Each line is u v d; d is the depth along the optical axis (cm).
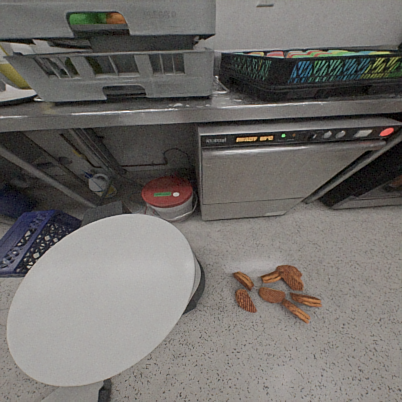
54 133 95.7
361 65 38.3
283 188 72.8
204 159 46.7
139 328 23.2
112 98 47.4
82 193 134.4
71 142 102.6
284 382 57.5
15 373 60.6
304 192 78.5
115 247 32.4
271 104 39.4
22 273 54.9
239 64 49.2
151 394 56.2
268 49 66.0
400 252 91.4
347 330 67.4
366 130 43.7
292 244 96.4
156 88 39.9
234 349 64.0
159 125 96.3
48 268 29.8
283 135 43.0
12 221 78.4
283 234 101.6
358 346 63.8
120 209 42.6
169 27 31.0
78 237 34.6
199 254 93.2
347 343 64.5
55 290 26.9
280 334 66.9
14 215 113.5
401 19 62.0
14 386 58.2
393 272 83.7
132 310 24.7
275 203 89.4
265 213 103.8
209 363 61.3
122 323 23.6
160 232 35.1
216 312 72.9
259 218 111.2
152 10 28.9
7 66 58.4
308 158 54.1
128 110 38.2
